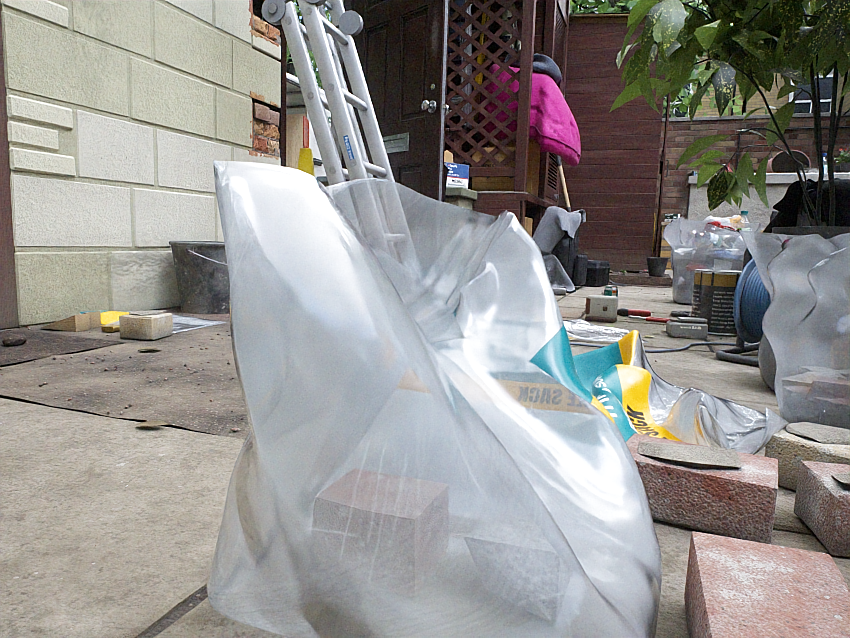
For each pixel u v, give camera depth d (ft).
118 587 1.665
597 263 13.952
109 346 5.138
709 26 5.577
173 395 3.642
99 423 3.083
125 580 1.701
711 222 10.651
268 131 9.509
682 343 6.189
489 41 12.954
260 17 9.628
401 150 11.034
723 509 2.034
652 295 12.155
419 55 10.552
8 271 5.786
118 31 6.729
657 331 7.041
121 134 6.875
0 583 1.659
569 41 17.059
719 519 2.044
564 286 12.262
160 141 7.429
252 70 8.989
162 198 7.523
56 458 2.579
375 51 11.454
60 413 3.234
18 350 4.742
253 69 9.009
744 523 2.005
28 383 3.841
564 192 15.858
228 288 7.328
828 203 8.616
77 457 2.599
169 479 2.405
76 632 1.469
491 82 13.479
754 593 1.338
